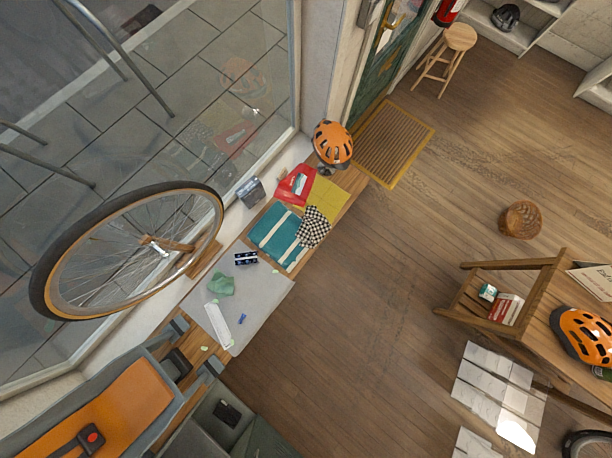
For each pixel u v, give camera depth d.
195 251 1.167
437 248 1.788
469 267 1.661
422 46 2.064
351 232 1.800
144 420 0.796
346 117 1.425
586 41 2.121
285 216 1.215
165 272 1.143
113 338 1.078
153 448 0.980
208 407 1.423
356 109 1.603
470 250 1.792
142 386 0.819
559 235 1.842
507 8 2.127
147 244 0.788
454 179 1.937
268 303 1.126
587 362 0.915
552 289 1.023
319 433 1.472
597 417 1.206
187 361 1.048
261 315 1.112
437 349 1.612
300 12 0.753
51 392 0.901
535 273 1.763
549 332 0.979
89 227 0.513
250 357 1.567
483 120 2.089
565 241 1.832
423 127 2.048
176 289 1.139
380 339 1.617
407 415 1.510
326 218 1.228
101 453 0.715
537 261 1.199
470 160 1.985
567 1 1.951
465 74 2.211
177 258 1.151
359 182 1.306
